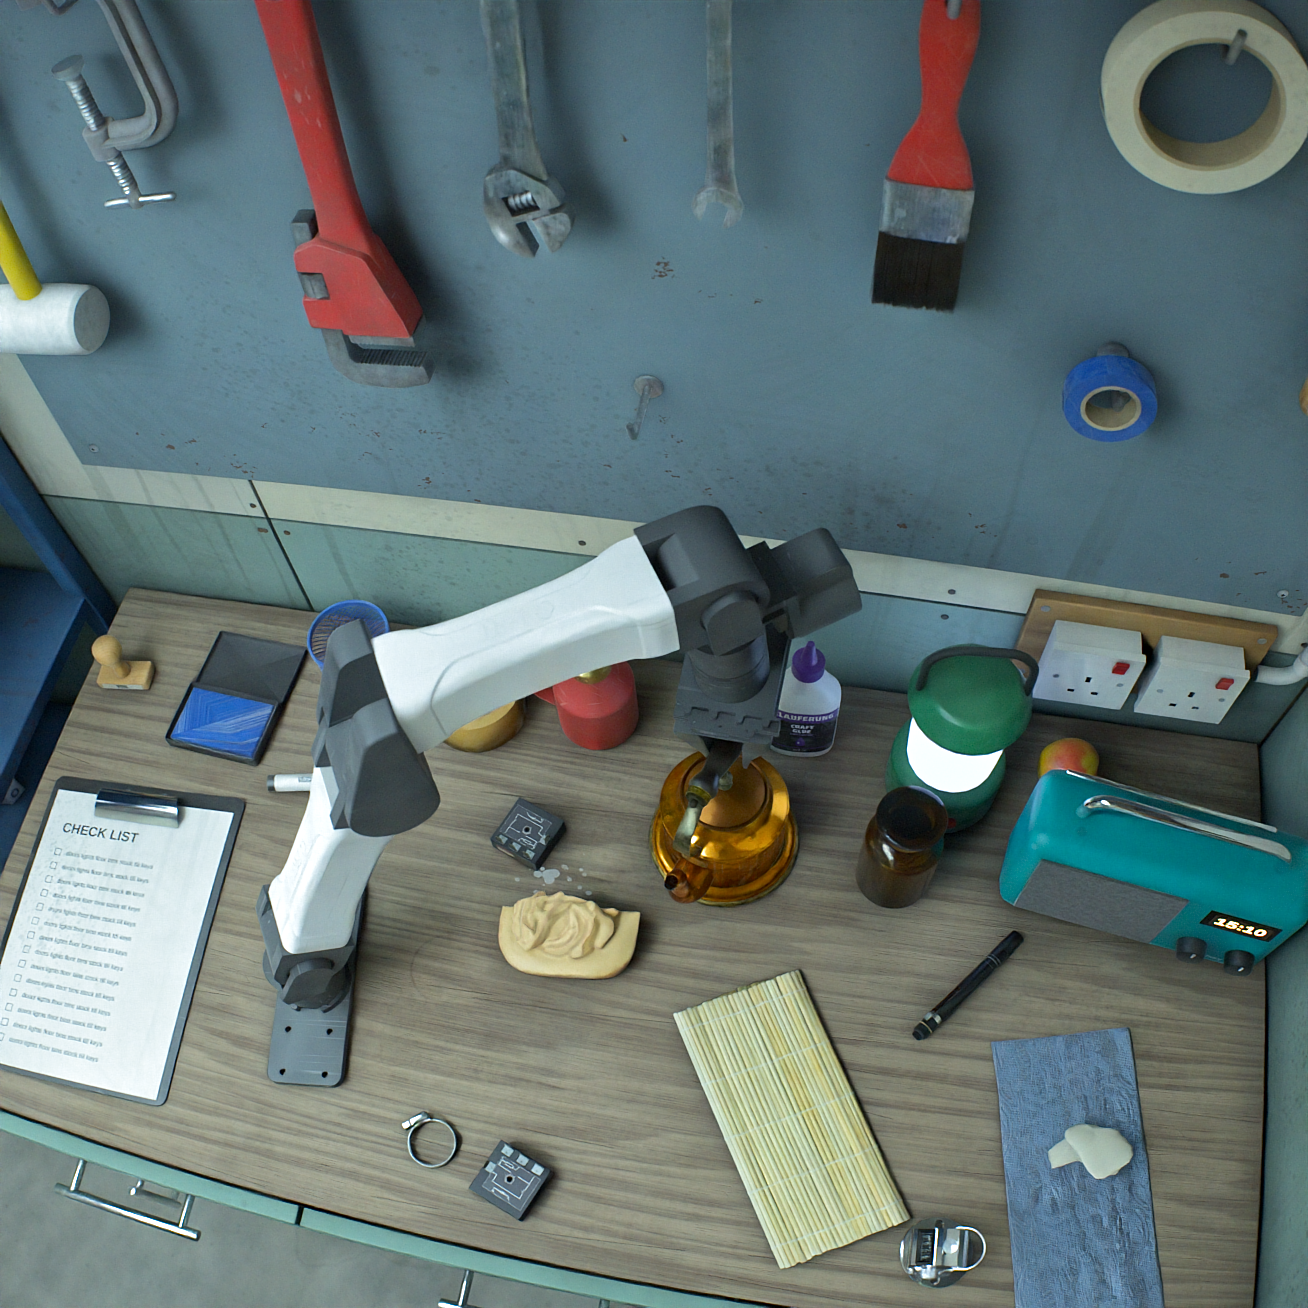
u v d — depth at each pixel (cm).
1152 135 57.5
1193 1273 88.8
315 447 101.2
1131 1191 92.9
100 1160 99.7
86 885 111.4
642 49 63.3
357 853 84.2
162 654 126.1
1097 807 92.9
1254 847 89.5
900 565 103.0
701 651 80.8
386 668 72.4
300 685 123.2
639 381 87.0
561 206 70.2
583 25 62.4
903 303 76.2
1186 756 114.6
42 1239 170.2
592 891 110.2
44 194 79.3
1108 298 71.9
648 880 110.6
